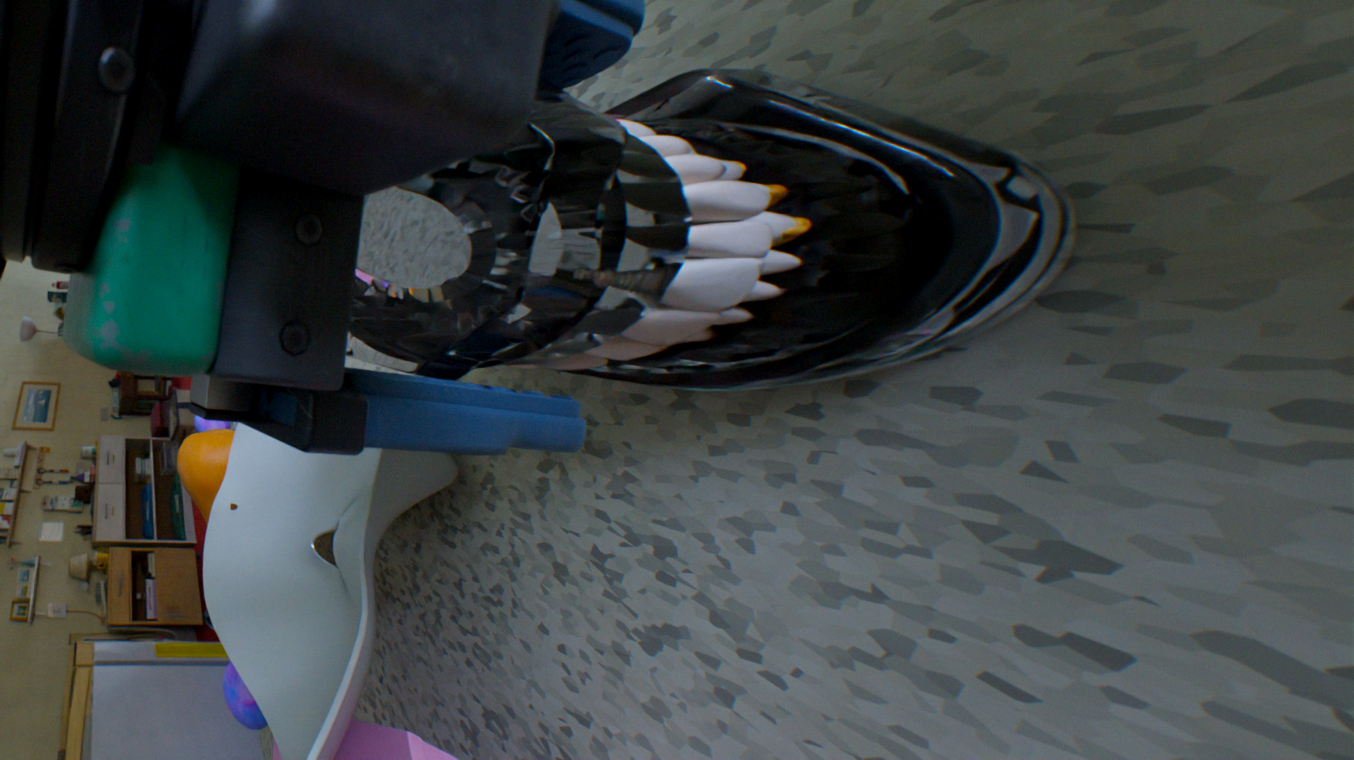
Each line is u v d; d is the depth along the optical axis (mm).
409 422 63
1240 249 60
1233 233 60
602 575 108
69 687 2627
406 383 64
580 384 113
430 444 65
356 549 146
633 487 102
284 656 169
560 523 116
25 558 3167
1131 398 63
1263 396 59
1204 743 62
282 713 154
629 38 77
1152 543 63
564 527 115
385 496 139
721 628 91
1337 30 59
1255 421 59
